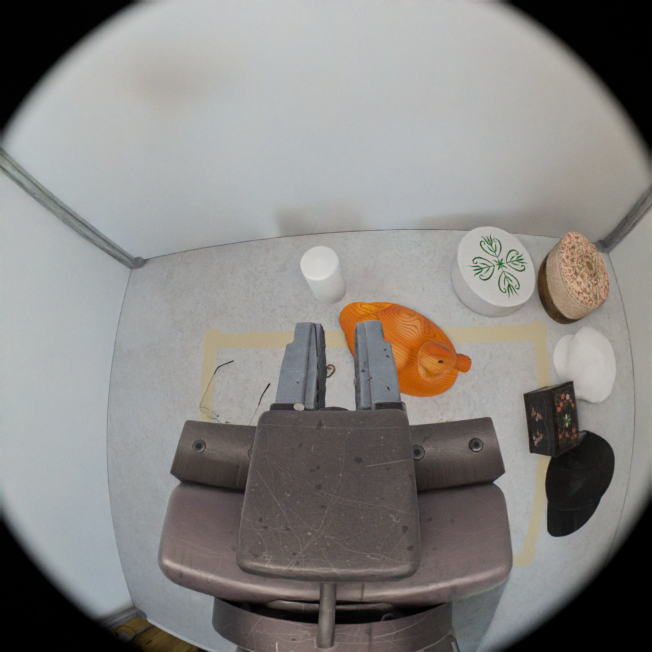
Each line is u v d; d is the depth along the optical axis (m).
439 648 0.239
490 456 0.064
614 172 0.283
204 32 0.194
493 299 0.487
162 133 0.359
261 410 0.584
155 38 0.178
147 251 0.740
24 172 0.302
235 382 0.612
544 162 0.355
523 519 0.401
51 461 0.413
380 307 0.545
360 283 0.625
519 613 0.287
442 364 0.414
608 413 0.410
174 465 0.069
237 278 0.688
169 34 0.180
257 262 0.691
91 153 0.351
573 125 0.245
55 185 0.393
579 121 0.230
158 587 0.470
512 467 0.448
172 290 0.722
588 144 0.263
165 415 0.621
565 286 0.425
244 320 0.651
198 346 0.655
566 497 0.334
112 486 0.588
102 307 0.669
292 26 0.205
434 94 0.294
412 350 0.486
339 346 0.594
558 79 0.179
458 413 0.509
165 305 0.712
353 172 0.481
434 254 0.613
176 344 0.670
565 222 0.495
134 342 0.701
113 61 0.186
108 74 0.205
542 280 0.516
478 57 0.209
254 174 0.487
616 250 0.469
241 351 0.631
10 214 0.310
